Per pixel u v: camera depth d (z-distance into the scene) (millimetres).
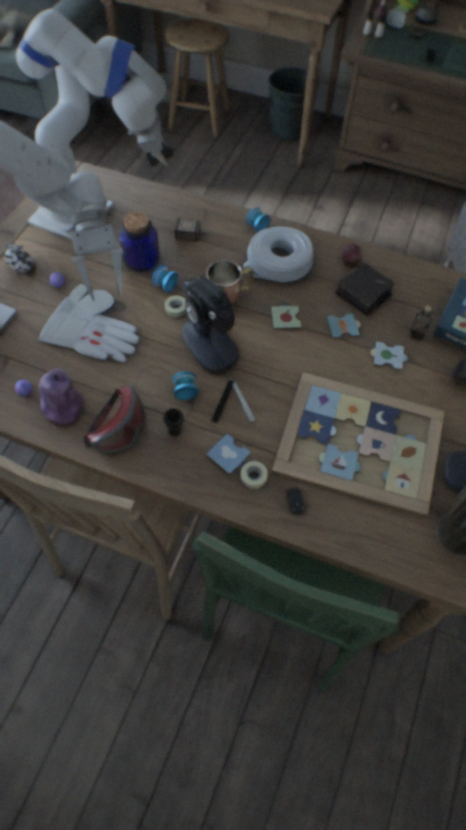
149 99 1317
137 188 1797
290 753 1691
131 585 1928
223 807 1614
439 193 2994
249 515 1271
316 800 1631
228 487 1302
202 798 1624
